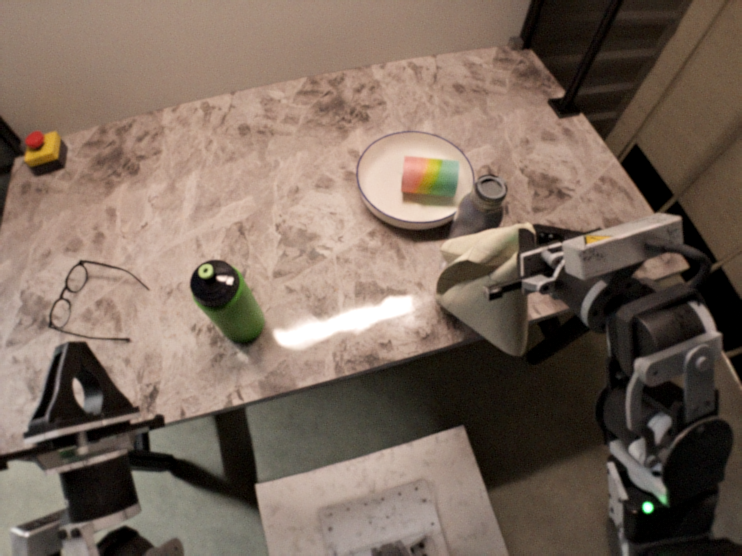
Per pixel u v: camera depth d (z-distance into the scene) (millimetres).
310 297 699
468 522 761
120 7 689
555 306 695
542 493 1193
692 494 265
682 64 1259
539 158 850
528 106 924
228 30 803
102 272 717
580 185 818
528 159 848
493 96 937
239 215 775
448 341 666
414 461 815
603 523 1146
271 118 896
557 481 1209
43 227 763
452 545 742
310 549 737
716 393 251
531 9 938
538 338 1426
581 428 1283
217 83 904
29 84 746
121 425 336
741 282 1268
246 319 596
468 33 973
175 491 1186
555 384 1351
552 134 884
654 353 260
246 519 1157
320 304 694
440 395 1336
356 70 974
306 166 831
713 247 1357
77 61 747
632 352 280
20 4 612
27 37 666
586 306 321
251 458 1239
